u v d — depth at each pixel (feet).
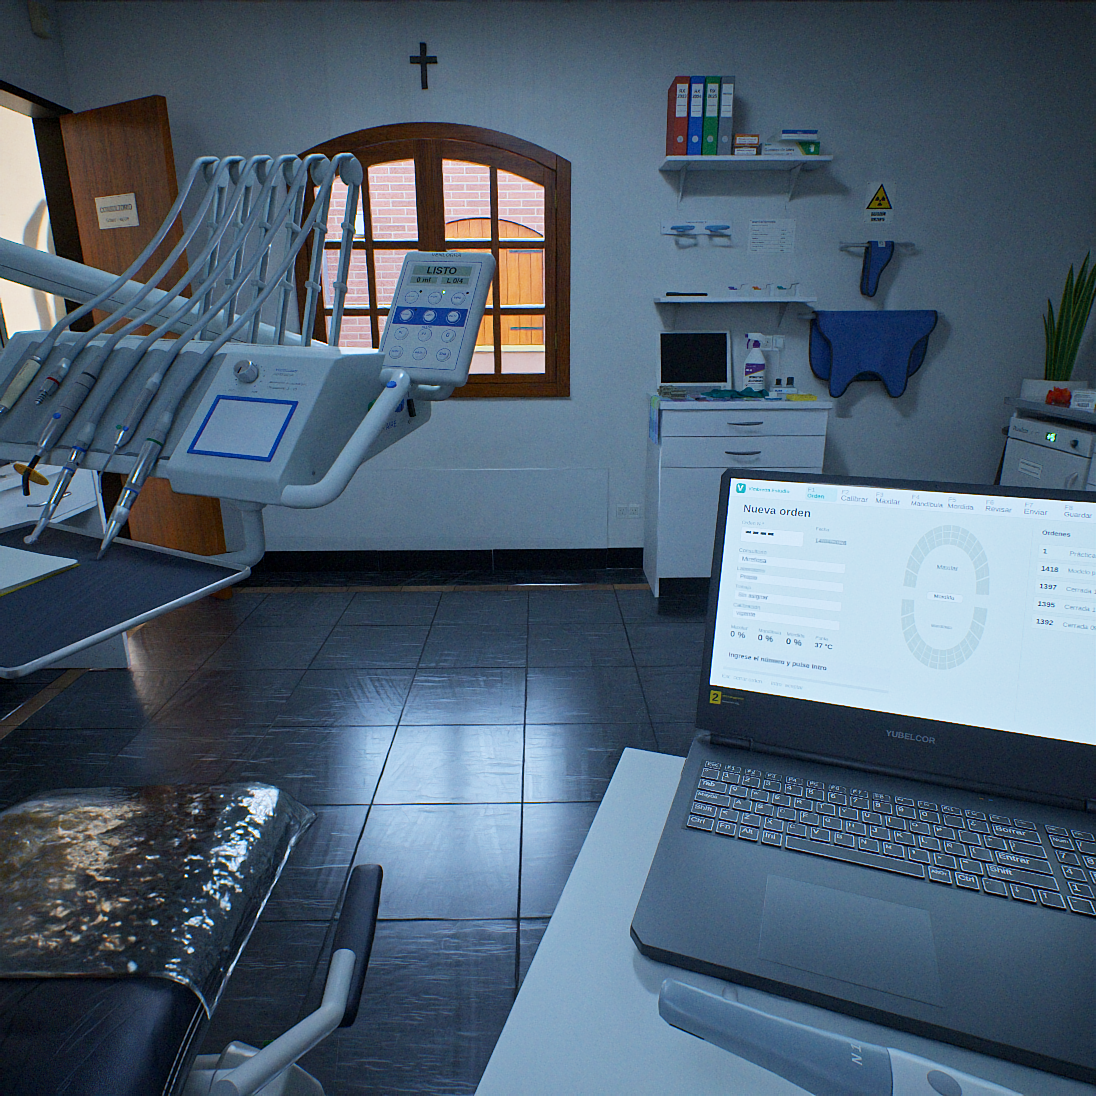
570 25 10.333
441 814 6.456
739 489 2.587
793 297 10.773
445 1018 4.594
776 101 10.634
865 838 2.093
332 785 6.858
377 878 4.205
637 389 11.767
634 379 11.722
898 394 11.509
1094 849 2.047
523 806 6.558
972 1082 1.200
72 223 10.837
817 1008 1.669
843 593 2.462
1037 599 2.283
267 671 9.038
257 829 3.640
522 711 8.111
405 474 12.062
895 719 2.394
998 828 2.131
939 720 2.352
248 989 4.797
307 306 4.669
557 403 11.814
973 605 2.338
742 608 2.563
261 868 3.462
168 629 10.248
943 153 10.855
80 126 10.152
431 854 5.982
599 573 12.356
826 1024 1.632
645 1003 1.683
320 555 12.408
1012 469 10.276
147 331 10.538
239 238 4.302
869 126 10.741
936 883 1.935
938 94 10.635
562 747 7.439
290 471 3.227
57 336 3.936
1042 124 10.763
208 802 3.799
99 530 8.616
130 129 9.676
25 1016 2.482
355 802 6.619
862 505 2.457
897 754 2.387
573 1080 1.516
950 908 1.855
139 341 4.394
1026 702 2.279
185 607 11.010
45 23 9.758
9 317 11.338
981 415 11.954
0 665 2.340
